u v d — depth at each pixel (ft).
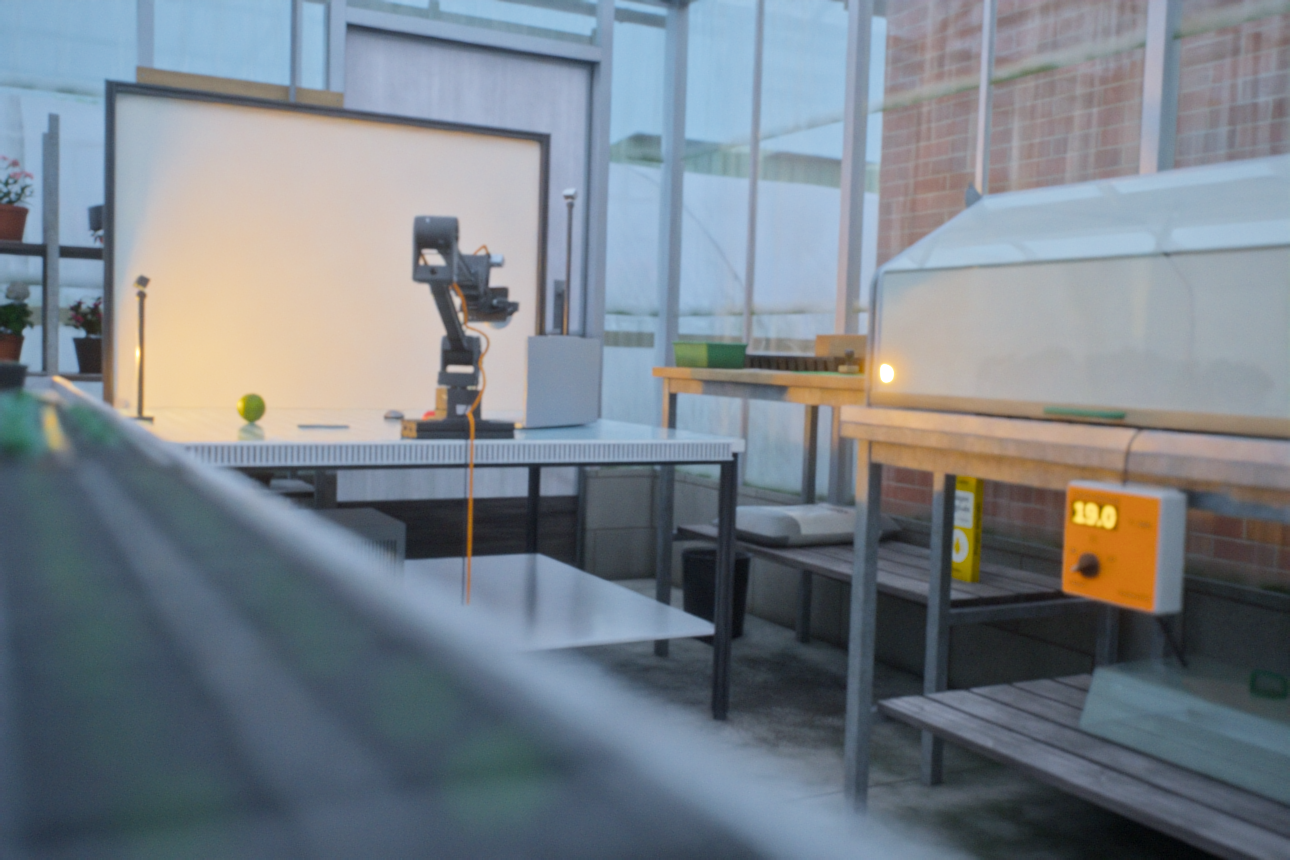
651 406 22.300
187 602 1.010
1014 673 10.862
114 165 11.640
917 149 17.910
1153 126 9.582
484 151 13.415
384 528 10.838
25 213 12.129
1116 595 5.731
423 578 12.171
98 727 0.685
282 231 12.487
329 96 14.245
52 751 0.652
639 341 22.953
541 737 0.718
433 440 8.946
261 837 0.551
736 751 9.501
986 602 9.155
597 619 10.562
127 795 0.599
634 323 23.425
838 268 13.094
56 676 0.797
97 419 3.011
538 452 9.213
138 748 0.663
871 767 9.232
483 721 0.714
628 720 1.015
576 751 0.694
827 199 31.360
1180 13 9.563
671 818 0.574
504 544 16.012
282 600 1.038
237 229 12.285
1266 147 13.054
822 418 23.937
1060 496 15.533
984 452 6.726
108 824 0.556
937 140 17.536
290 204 12.506
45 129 22.116
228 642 0.881
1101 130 14.973
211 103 12.093
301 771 0.634
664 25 16.733
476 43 15.179
